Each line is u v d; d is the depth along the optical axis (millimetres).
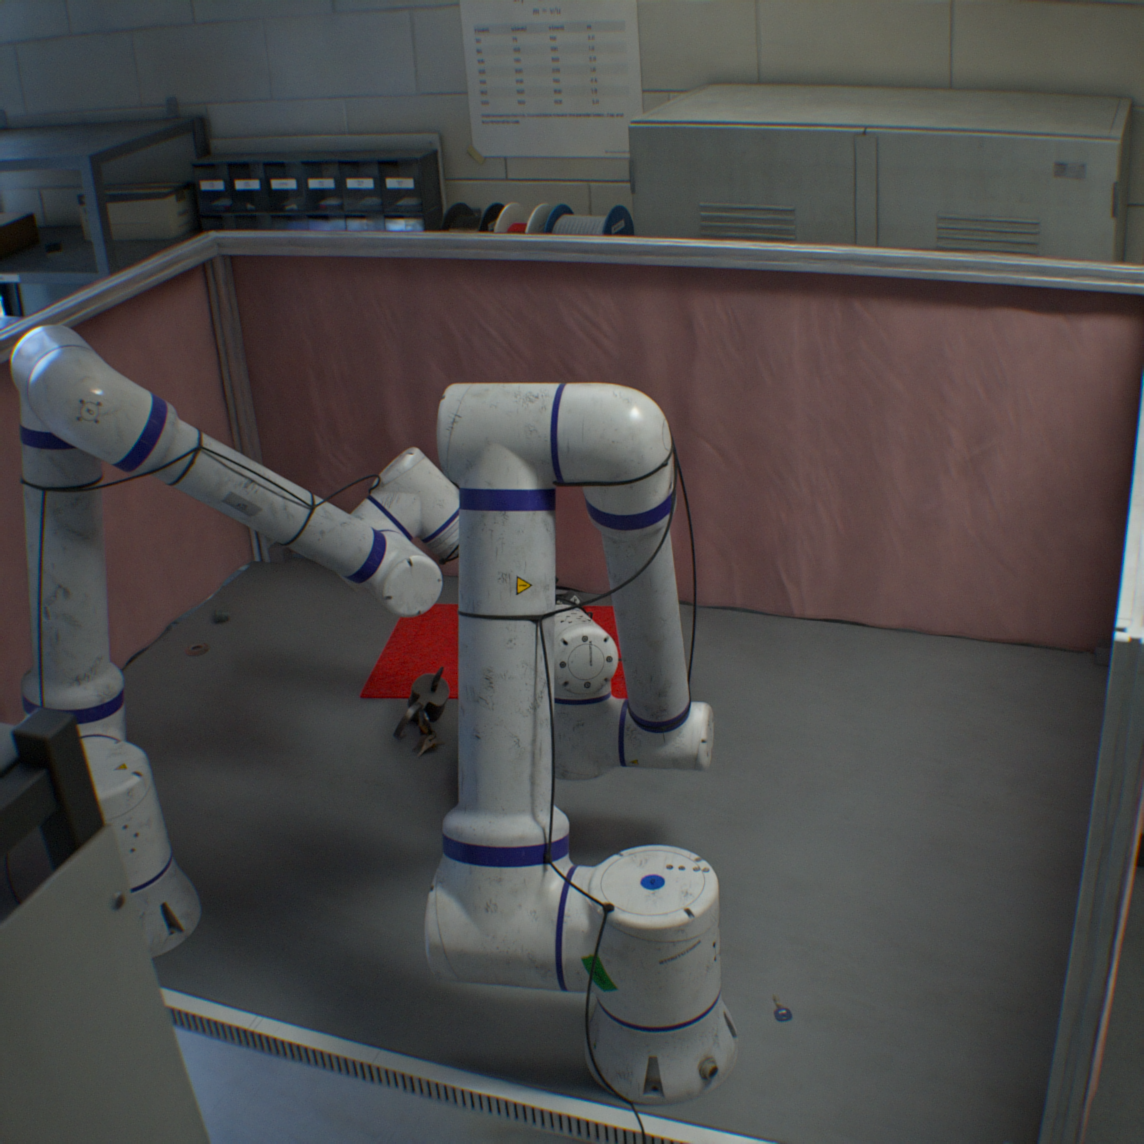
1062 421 2549
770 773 2452
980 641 2787
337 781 2515
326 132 3459
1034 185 2448
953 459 2655
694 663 2790
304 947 2130
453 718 2673
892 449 2688
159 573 3020
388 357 2999
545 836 1780
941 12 2814
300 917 2193
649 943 1718
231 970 2091
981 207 2502
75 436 1897
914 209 2549
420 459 2357
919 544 2758
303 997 2033
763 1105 1801
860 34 2897
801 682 2702
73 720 852
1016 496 2641
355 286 2954
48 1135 850
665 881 1773
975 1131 1728
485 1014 1985
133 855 2068
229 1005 2026
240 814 2442
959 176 2492
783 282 2621
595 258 2684
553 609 1800
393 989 2040
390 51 3301
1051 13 2732
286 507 2096
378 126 3401
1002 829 2265
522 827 1772
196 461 1998
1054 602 2710
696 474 2865
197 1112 1003
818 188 2599
